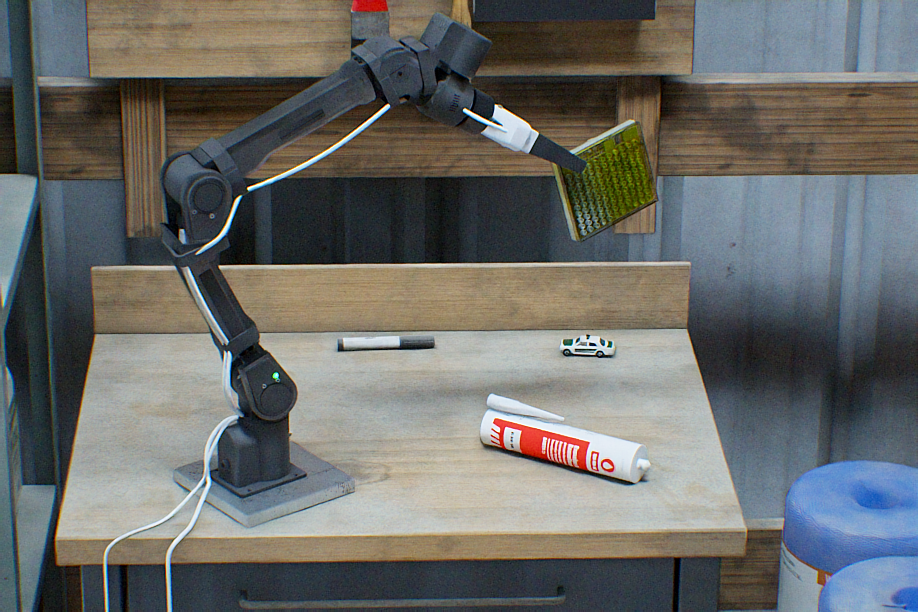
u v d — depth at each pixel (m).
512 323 3.895
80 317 4.113
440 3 3.699
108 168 3.809
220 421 3.618
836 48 3.996
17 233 3.578
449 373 3.764
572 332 3.896
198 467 3.454
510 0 3.661
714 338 4.173
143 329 3.874
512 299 3.880
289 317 3.876
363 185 4.049
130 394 3.693
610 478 3.476
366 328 3.888
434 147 3.818
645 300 3.889
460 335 3.883
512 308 3.885
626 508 3.400
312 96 3.262
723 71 4.003
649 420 3.633
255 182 4.070
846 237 4.151
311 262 4.094
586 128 3.816
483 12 3.668
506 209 4.074
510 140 3.356
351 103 3.271
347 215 4.069
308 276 3.852
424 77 3.285
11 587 3.432
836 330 4.206
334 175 3.828
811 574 3.784
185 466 3.456
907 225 4.112
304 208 4.059
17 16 3.692
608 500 3.420
